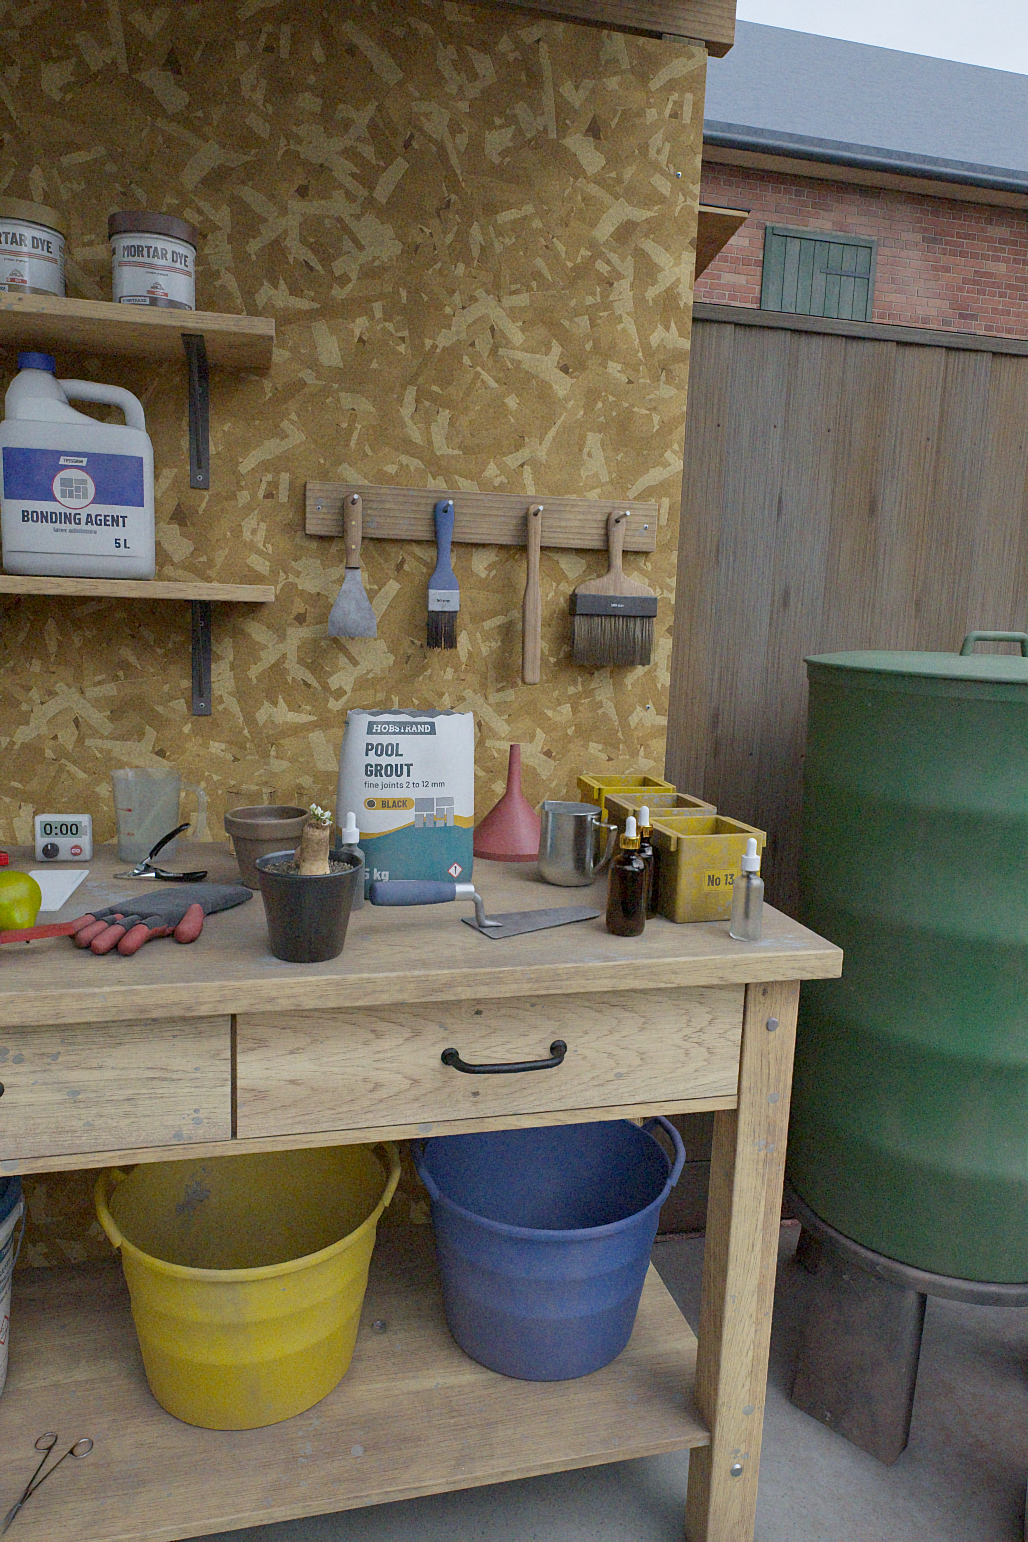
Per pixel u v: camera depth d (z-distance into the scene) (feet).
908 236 30.878
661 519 5.722
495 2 5.152
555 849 4.755
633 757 5.908
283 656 5.342
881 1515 4.905
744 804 6.647
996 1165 4.942
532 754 5.757
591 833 4.747
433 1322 5.093
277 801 5.454
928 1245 5.110
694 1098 4.177
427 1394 4.633
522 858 5.206
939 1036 4.933
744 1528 4.565
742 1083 4.197
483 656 5.600
